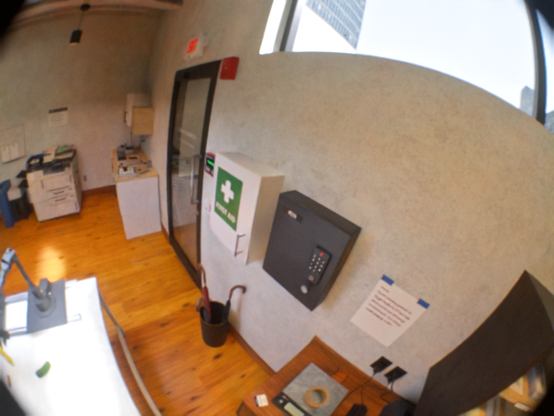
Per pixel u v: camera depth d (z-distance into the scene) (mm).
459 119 376
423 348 526
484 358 236
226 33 977
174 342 1429
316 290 737
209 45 1128
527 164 236
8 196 1129
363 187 643
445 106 396
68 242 1813
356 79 567
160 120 2104
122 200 2115
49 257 1434
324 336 883
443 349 463
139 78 2680
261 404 592
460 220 429
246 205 865
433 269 504
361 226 673
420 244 531
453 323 445
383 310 644
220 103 1125
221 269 1503
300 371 776
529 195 244
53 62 1168
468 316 405
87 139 2449
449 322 457
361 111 588
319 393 641
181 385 1092
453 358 389
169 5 1391
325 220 658
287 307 1036
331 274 676
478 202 380
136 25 1996
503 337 212
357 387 702
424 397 359
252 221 857
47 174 1668
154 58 2306
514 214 291
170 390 1014
